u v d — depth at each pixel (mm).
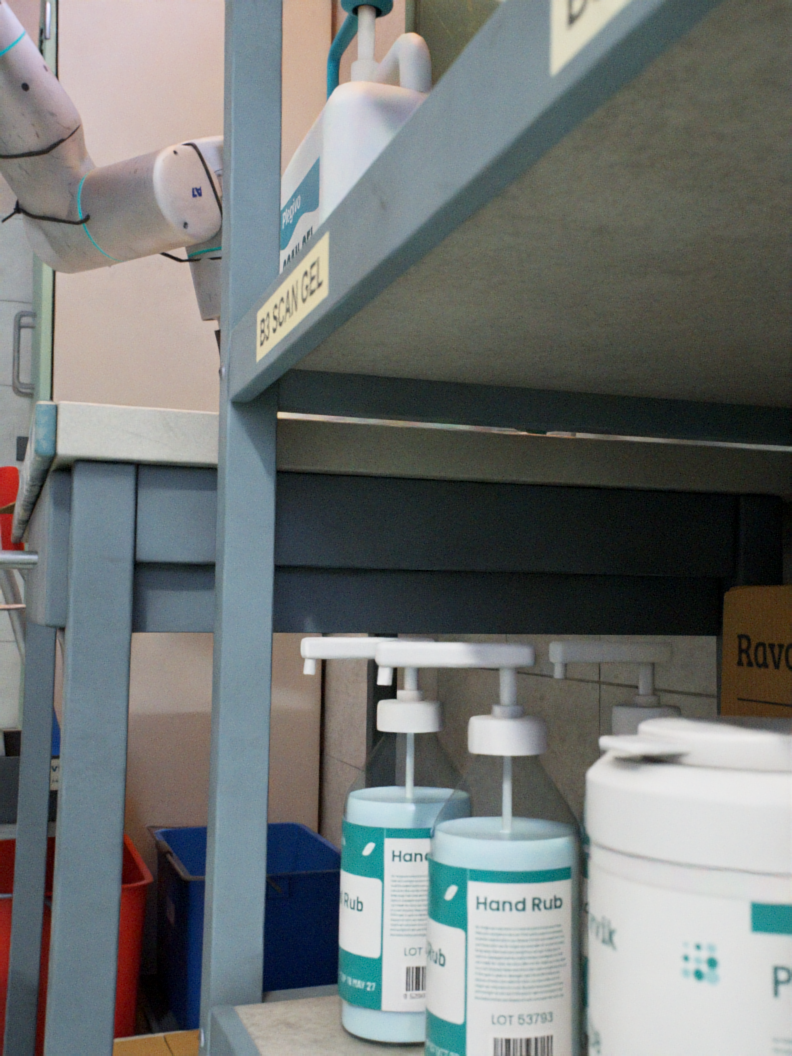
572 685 1326
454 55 1434
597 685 1271
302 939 1812
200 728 2227
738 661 757
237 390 704
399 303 584
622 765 372
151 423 754
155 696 2204
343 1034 664
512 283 547
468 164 359
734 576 913
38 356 2269
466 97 362
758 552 910
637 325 623
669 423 836
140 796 2186
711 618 924
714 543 905
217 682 728
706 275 532
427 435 814
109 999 740
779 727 383
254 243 741
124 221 1333
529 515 856
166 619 787
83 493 749
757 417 860
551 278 538
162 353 2242
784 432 867
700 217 456
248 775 722
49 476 772
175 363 2249
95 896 740
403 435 808
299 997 732
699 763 361
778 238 481
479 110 352
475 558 840
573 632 884
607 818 369
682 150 392
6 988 1677
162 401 2237
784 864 335
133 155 2245
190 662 2228
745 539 907
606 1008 368
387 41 2072
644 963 353
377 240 445
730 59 330
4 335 2845
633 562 881
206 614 796
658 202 440
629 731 658
